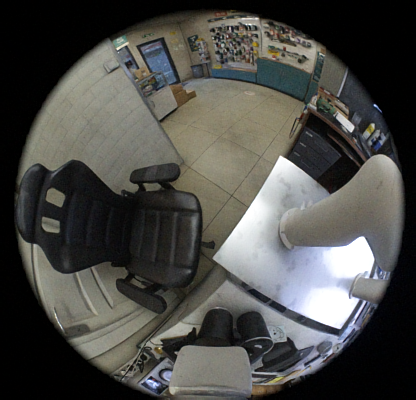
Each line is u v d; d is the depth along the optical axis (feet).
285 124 4.120
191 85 7.321
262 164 3.731
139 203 2.098
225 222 3.435
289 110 4.421
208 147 4.333
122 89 1.075
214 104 5.330
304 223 0.590
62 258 0.551
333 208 0.334
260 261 0.890
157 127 2.503
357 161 1.039
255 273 0.868
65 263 0.567
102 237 1.414
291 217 0.831
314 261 0.762
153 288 1.504
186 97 5.687
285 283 0.778
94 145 1.426
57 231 0.962
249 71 4.851
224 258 0.954
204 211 3.641
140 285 2.275
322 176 3.161
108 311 0.958
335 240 0.323
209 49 4.144
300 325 0.526
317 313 0.533
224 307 0.786
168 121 5.521
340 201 0.287
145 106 1.809
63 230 0.703
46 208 0.416
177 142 4.746
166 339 0.690
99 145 1.535
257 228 0.973
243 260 0.921
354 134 0.862
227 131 4.437
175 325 0.775
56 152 0.632
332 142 1.552
